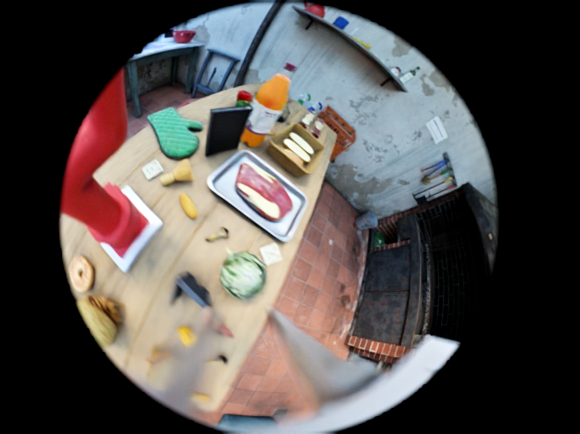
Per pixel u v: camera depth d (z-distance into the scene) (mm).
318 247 1516
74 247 141
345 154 1527
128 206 212
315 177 663
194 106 469
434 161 964
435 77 379
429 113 671
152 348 191
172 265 301
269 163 555
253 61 964
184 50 686
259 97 347
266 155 562
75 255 138
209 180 387
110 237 174
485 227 487
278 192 480
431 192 1228
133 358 145
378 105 920
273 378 831
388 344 863
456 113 464
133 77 488
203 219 377
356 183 1770
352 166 1607
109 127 75
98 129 64
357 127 1207
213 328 73
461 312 611
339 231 1763
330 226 1707
